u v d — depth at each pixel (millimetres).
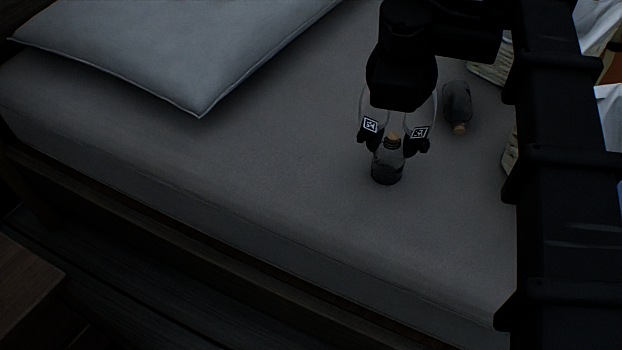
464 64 942
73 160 1007
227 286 1032
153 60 822
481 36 455
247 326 1228
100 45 851
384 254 734
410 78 521
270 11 871
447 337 808
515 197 323
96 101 907
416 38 476
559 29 368
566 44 359
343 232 753
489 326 701
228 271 944
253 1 869
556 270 255
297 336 1211
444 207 769
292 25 903
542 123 313
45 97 920
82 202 1075
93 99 910
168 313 1249
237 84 861
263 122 870
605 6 867
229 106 892
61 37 879
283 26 886
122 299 1270
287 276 945
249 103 895
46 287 703
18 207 1432
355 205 775
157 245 1043
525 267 280
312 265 829
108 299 1270
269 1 878
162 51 824
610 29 805
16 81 946
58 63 969
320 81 921
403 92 528
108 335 952
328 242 759
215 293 1279
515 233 740
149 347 1198
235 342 1205
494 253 723
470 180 795
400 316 828
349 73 931
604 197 279
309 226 766
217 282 1045
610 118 735
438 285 711
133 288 1288
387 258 732
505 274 704
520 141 342
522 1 389
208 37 830
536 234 272
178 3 864
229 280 989
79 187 1051
